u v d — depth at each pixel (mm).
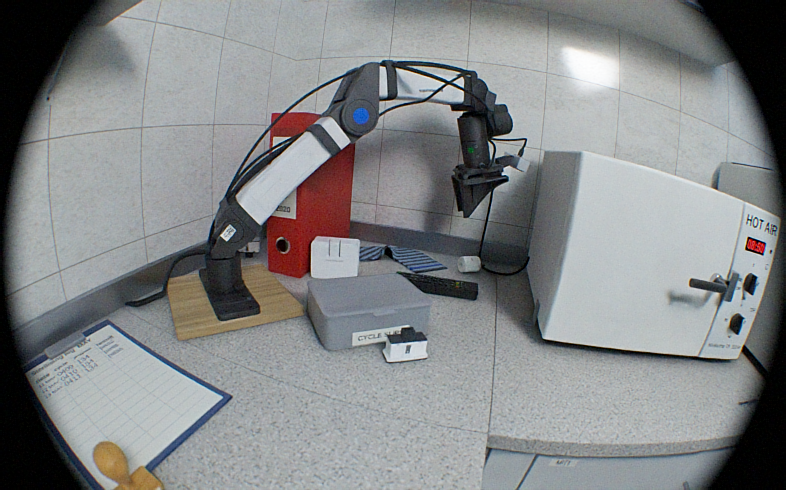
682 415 319
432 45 784
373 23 800
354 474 274
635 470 315
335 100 577
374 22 799
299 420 333
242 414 324
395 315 490
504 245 868
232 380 374
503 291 713
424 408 372
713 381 375
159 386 323
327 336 459
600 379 423
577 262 452
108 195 427
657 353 479
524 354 489
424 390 404
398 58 816
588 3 551
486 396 396
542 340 529
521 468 354
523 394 400
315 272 693
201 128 616
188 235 646
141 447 232
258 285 596
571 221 441
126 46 366
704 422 293
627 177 399
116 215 452
